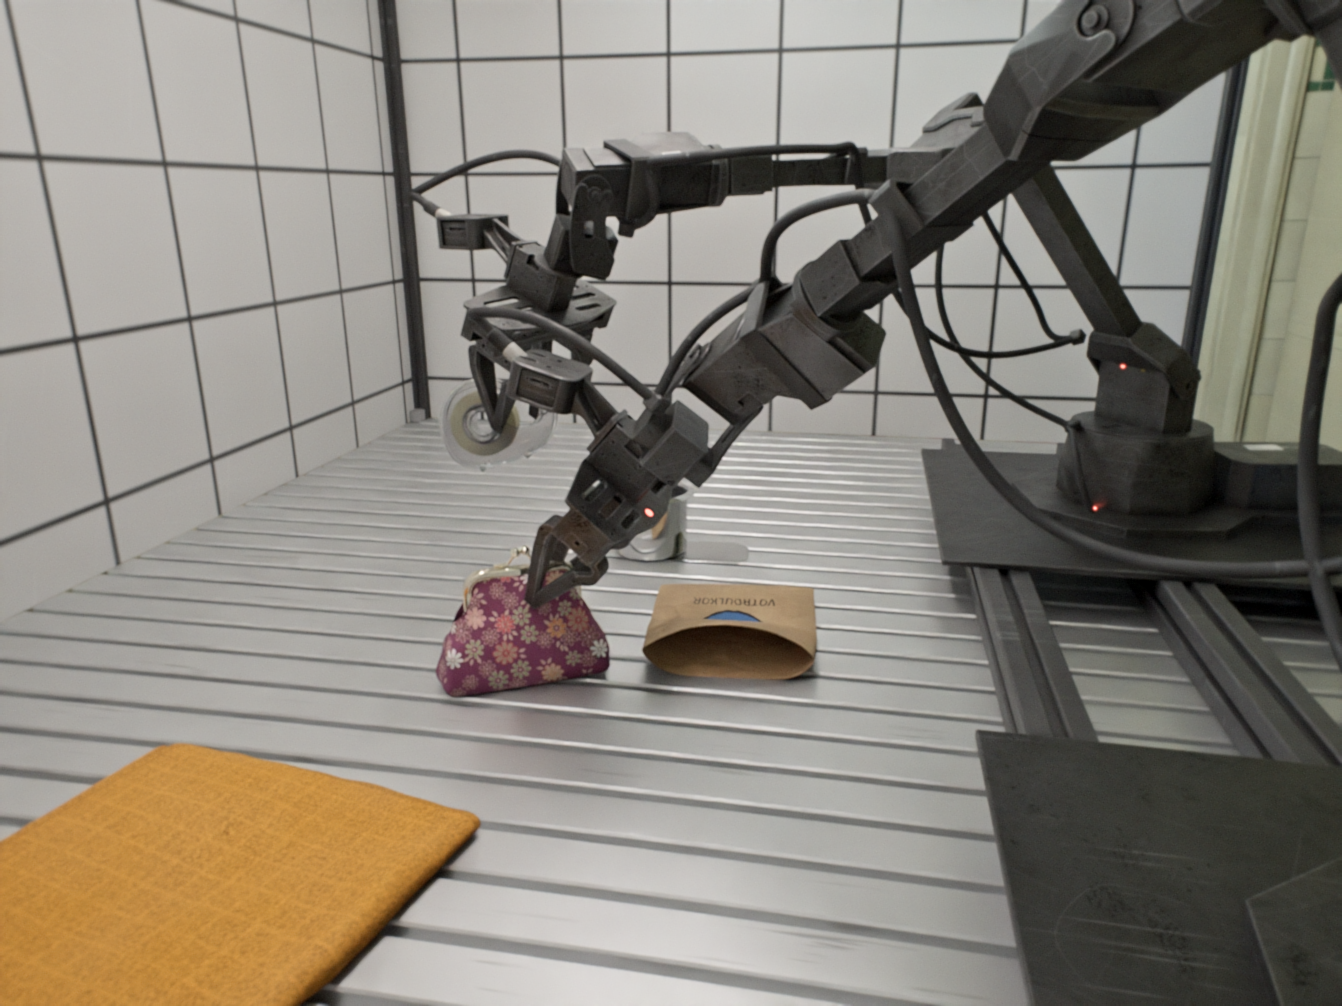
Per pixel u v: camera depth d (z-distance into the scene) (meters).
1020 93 0.388
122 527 0.949
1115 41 0.357
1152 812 0.488
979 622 0.796
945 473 1.071
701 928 0.476
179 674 0.734
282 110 1.168
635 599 0.858
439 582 0.898
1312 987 0.372
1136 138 1.257
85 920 0.469
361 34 1.336
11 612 0.832
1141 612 0.837
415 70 1.409
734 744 0.632
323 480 1.220
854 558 0.952
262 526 1.052
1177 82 0.407
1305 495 0.408
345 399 1.338
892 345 1.390
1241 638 0.690
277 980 0.426
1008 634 0.695
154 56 0.962
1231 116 1.218
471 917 0.484
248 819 0.538
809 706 0.688
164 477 1.001
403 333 1.496
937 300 0.917
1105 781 0.513
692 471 0.619
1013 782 0.512
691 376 0.607
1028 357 1.359
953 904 0.491
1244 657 0.677
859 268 0.499
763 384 0.584
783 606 0.821
